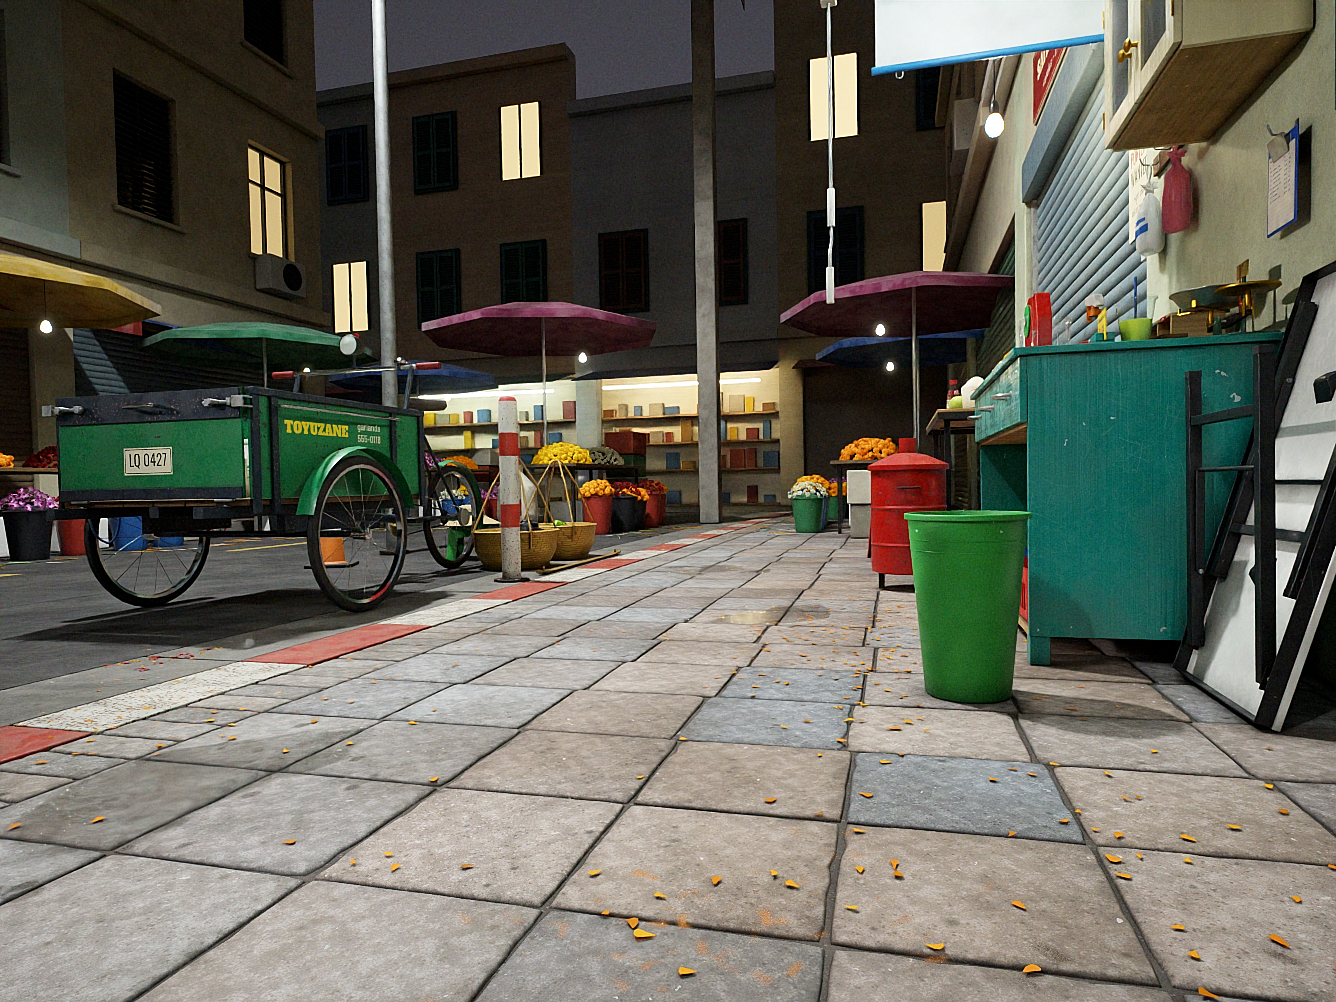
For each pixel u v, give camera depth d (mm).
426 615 2942
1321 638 1812
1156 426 1906
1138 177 3343
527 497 7343
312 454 2944
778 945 812
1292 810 1114
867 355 11215
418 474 3598
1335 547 1412
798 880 944
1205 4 1861
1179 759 1319
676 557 5111
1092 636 1956
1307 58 1845
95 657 2300
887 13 3104
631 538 6968
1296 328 1750
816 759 1352
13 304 7385
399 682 1945
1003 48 2993
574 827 1100
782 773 1289
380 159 5636
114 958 812
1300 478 1603
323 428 3001
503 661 2155
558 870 978
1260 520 1467
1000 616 1645
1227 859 974
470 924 861
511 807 1174
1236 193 2232
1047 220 5335
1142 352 1909
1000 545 1627
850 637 2398
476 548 4526
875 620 2713
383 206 5646
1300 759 1308
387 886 953
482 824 1117
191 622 2890
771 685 1849
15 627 2853
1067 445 1957
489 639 2474
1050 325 1977
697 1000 728
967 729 1500
